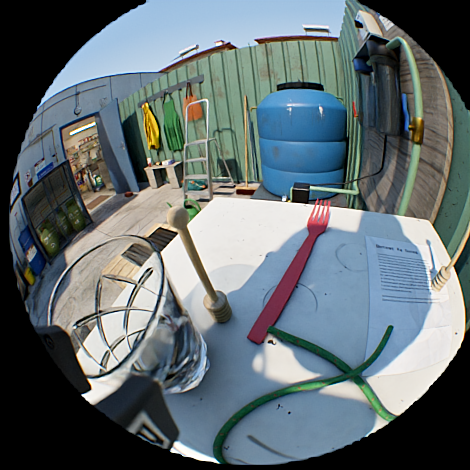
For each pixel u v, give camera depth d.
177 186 2.860
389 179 0.549
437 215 0.259
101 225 2.169
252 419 0.066
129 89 2.811
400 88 0.313
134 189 3.104
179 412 0.067
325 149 1.202
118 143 2.543
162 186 3.125
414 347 0.077
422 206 0.314
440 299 0.099
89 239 1.870
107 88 2.215
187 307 0.154
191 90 2.019
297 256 0.189
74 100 1.528
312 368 0.097
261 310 0.148
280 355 0.111
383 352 0.088
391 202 0.530
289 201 1.075
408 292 0.126
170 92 2.082
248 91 1.835
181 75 1.877
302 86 1.092
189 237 0.096
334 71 1.356
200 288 0.173
